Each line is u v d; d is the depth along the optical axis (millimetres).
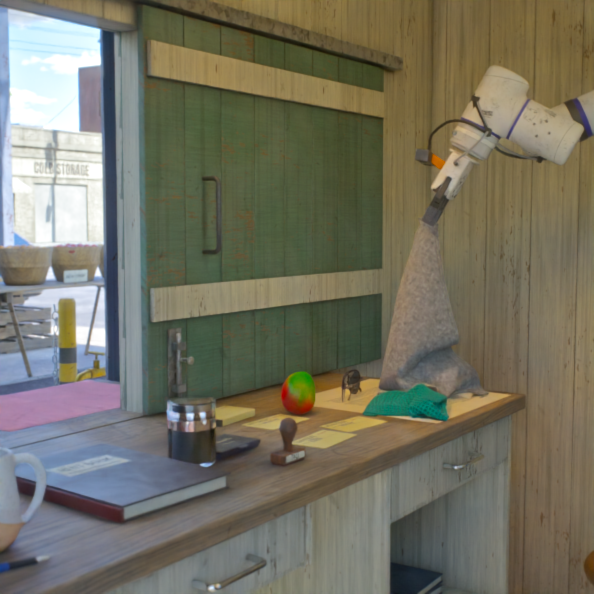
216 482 1405
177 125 1950
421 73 2874
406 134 2815
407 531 2371
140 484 1358
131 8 1857
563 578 2807
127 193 1950
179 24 1940
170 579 1242
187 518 1280
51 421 1886
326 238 2439
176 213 1961
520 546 2877
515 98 2049
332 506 1790
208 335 2066
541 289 2782
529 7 2742
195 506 1333
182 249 1982
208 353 2070
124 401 1998
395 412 1954
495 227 2850
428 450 1790
